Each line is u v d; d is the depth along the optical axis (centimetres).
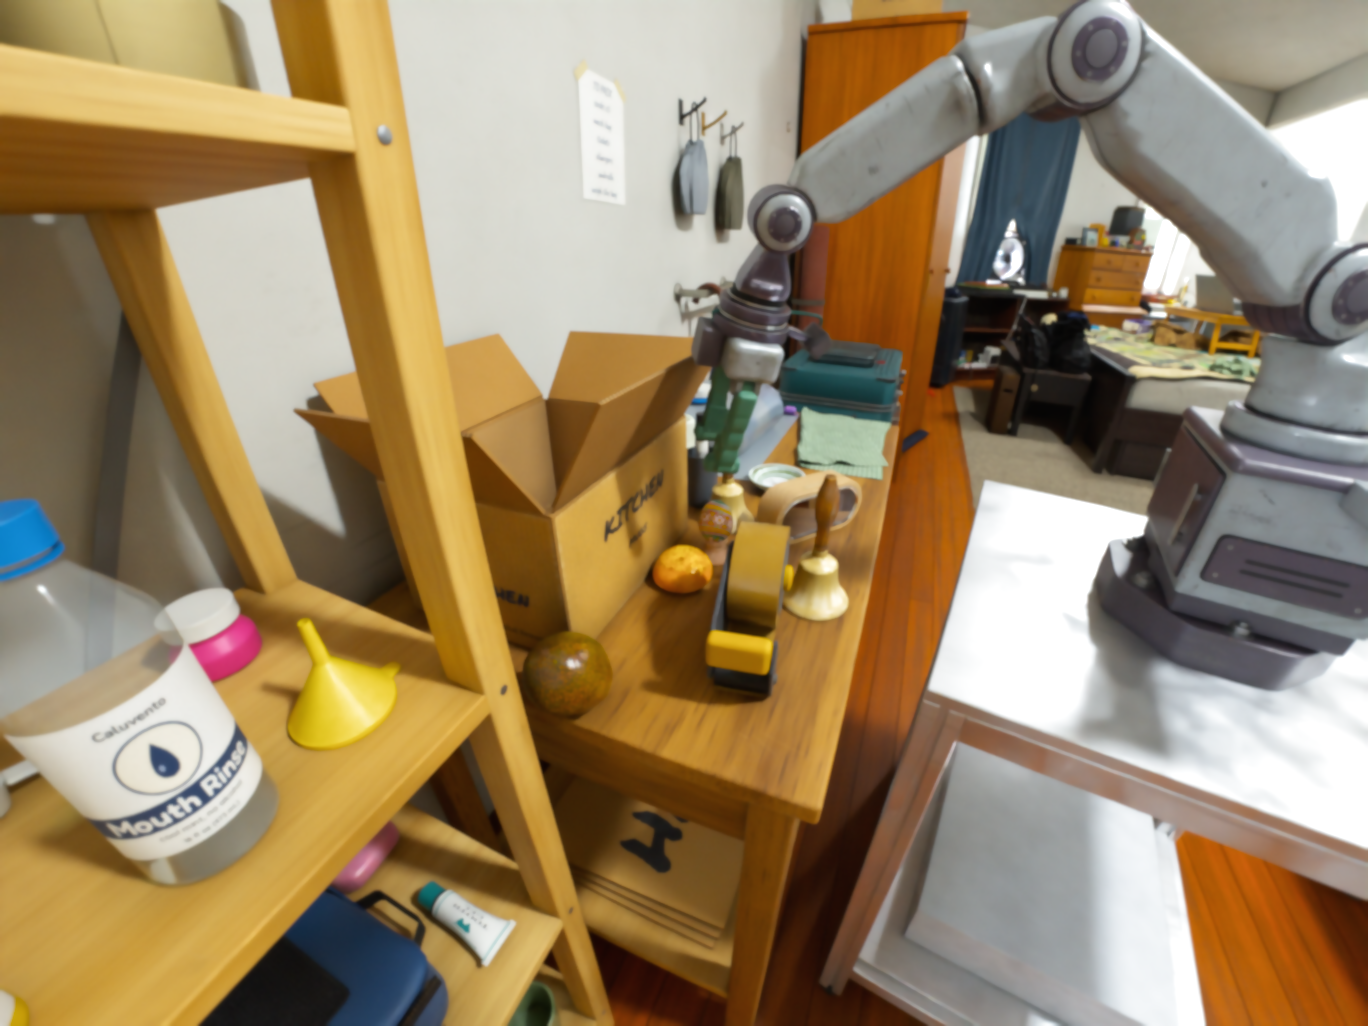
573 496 46.6
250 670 36.3
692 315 139.8
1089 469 284.2
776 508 68.9
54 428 33.2
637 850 84.9
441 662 38.0
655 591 62.8
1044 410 370.4
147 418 38.5
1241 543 41.4
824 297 226.2
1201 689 44.0
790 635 55.8
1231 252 35.7
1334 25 304.5
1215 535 42.5
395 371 24.8
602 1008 69.8
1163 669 46.5
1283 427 40.1
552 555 45.8
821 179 36.9
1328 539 37.9
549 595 48.4
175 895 22.4
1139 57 30.8
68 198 24.1
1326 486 36.5
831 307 226.9
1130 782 38.6
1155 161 33.3
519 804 41.6
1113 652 49.0
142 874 23.2
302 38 18.7
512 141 69.3
